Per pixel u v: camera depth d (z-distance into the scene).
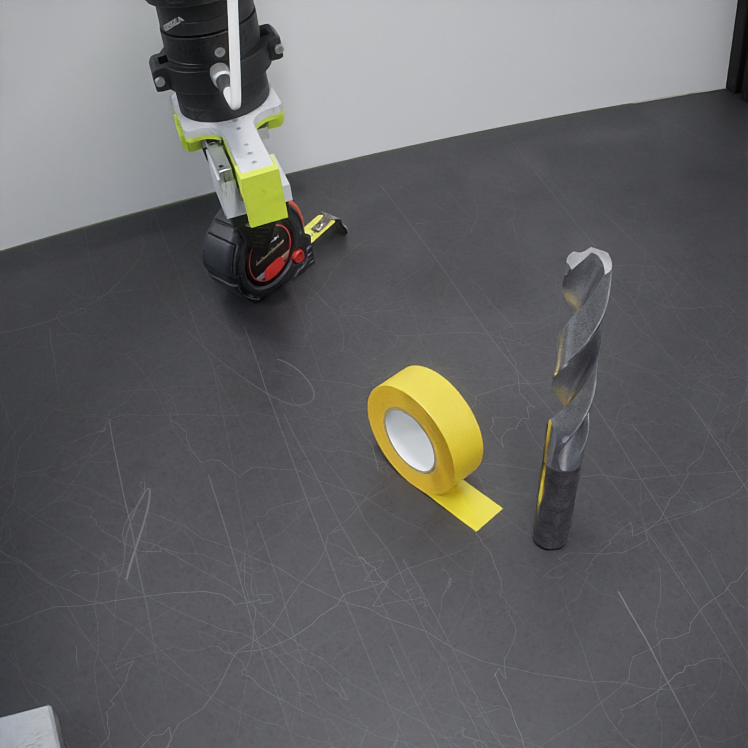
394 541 0.495
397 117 0.773
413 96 0.766
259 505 0.517
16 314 0.653
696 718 0.407
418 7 0.714
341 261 0.677
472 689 0.429
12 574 0.486
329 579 0.479
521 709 0.419
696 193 0.730
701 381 0.572
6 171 0.675
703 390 0.566
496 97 0.794
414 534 0.498
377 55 0.730
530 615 0.457
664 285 0.643
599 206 0.718
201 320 0.636
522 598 0.465
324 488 0.524
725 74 0.866
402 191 0.743
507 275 0.657
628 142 0.793
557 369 0.411
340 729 0.417
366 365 0.596
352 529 0.503
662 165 0.763
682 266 0.659
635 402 0.561
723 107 0.844
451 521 0.503
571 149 0.785
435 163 0.773
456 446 0.478
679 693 0.418
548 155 0.778
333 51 0.714
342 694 0.430
